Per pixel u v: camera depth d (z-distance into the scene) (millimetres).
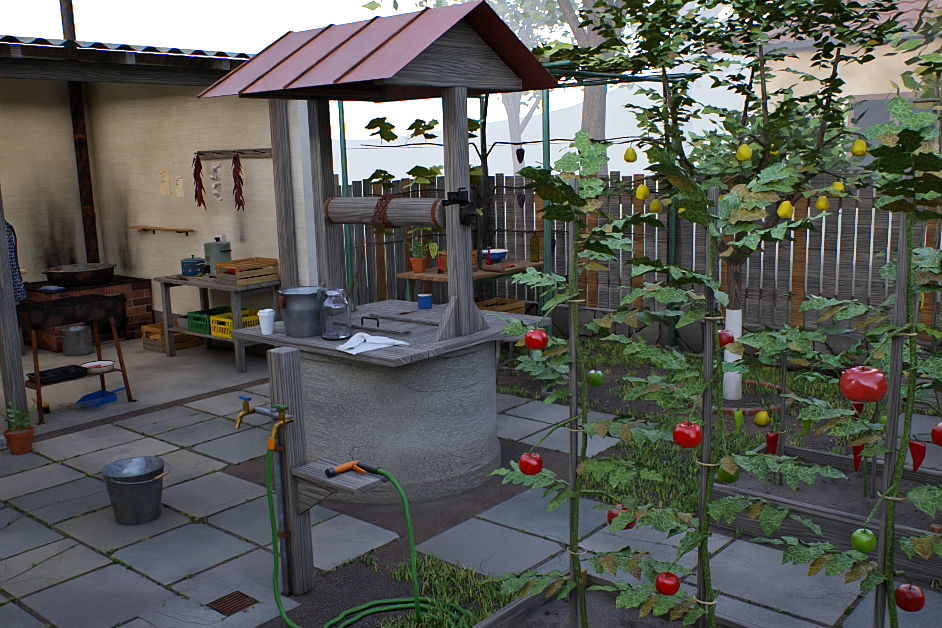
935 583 3495
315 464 3509
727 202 2382
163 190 8515
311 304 4555
